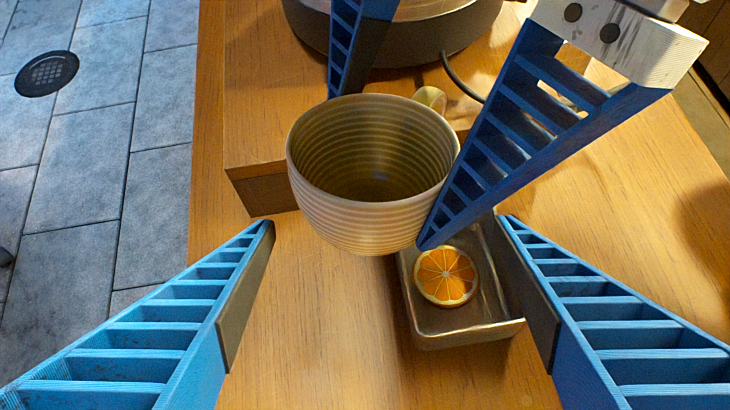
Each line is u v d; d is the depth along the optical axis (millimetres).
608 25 102
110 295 1562
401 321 472
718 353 81
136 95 2041
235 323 108
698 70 1848
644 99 109
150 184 1780
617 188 529
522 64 122
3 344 1498
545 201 528
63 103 2050
